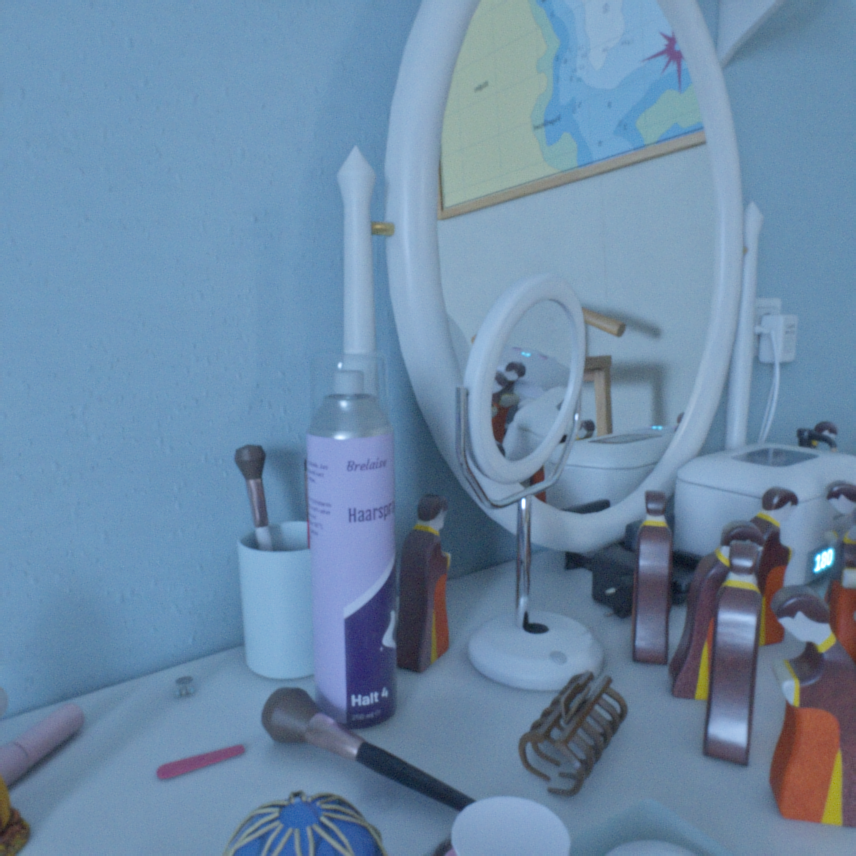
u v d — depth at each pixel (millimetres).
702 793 402
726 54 867
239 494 574
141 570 534
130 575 530
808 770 375
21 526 481
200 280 532
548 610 634
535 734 405
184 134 511
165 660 555
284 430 590
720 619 428
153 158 500
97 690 527
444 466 701
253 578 509
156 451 529
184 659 565
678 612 629
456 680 520
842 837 370
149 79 492
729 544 477
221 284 542
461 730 461
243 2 523
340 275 603
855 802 373
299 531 568
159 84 496
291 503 604
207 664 544
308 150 570
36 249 464
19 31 443
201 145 519
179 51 501
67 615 507
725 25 861
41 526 489
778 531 553
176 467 540
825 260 1121
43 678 503
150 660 548
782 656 553
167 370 526
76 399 491
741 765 426
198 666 541
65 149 467
